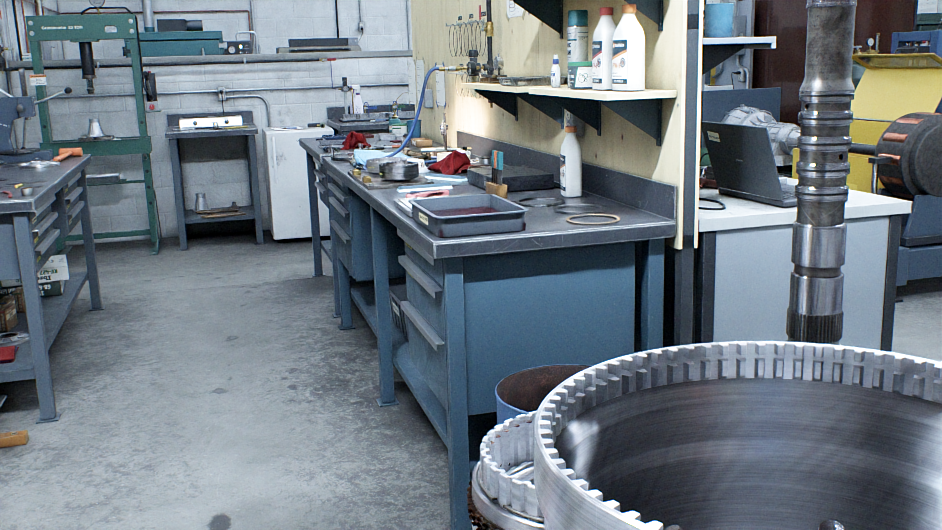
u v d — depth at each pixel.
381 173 3.464
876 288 2.791
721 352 0.426
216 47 8.992
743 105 6.573
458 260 2.421
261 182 7.446
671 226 2.550
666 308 2.874
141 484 3.011
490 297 2.484
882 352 0.408
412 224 2.625
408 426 3.418
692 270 2.585
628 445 0.417
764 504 0.437
